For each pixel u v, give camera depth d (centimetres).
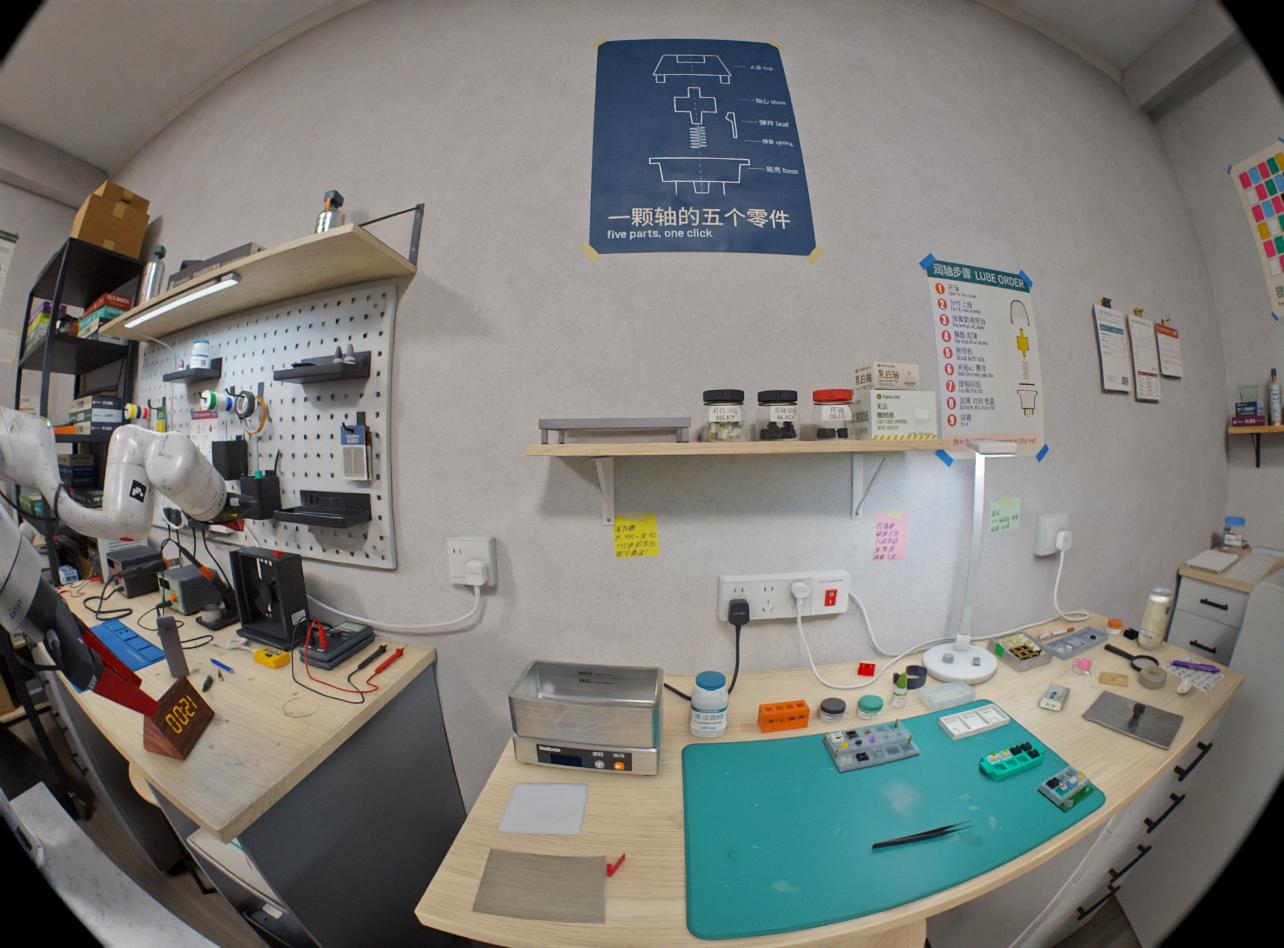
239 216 85.2
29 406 77.3
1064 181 69.6
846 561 74.0
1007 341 71.6
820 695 62.2
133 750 22.1
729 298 76.0
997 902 29.1
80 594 50.6
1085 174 68.7
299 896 25.1
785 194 75.3
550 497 77.8
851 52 74.2
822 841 31.2
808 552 74.6
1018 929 19.7
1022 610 70.6
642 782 45.0
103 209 60.3
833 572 72.3
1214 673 20.4
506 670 78.1
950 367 72.6
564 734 46.7
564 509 77.6
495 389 78.7
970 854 22.3
